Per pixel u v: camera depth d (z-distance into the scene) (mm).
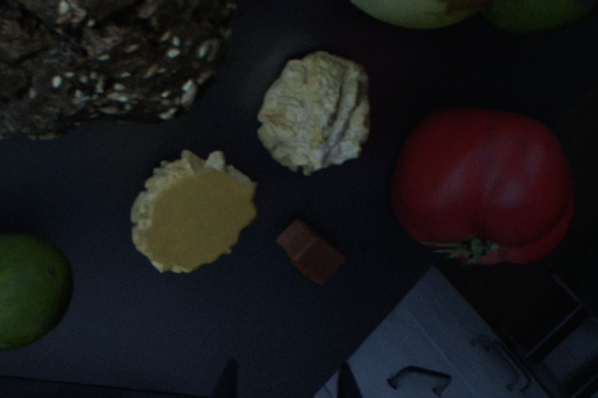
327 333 386
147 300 293
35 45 144
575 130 1715
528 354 2419
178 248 237
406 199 254
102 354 310
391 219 322
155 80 174
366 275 354
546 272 2402
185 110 200
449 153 232
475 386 989
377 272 356
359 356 745
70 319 280
